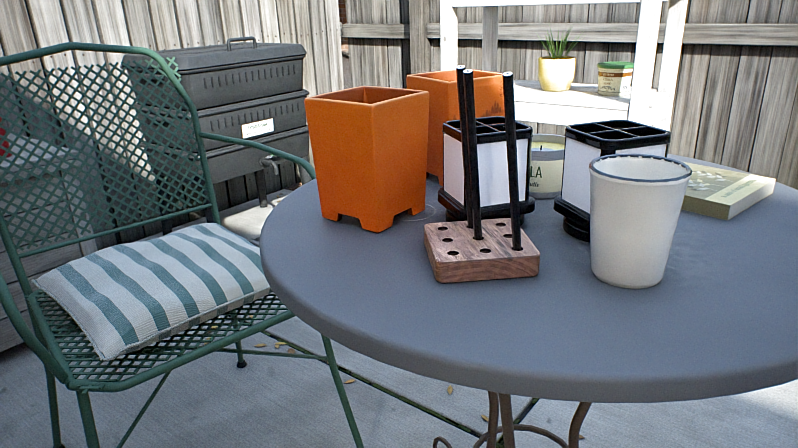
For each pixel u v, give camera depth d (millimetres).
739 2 2063
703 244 563
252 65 2141
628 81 1600
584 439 1277
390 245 588
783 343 404
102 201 1185
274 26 2837
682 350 401
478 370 396
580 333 425
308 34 3019
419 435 1307
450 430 1318
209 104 2041
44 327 974
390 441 1292
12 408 1448
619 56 2374
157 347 907
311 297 491
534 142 758
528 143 585
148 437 1333
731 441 1255
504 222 577
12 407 1451
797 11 1968
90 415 845
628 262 474
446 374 408
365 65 3235
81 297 937
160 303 887
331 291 500
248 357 1619
